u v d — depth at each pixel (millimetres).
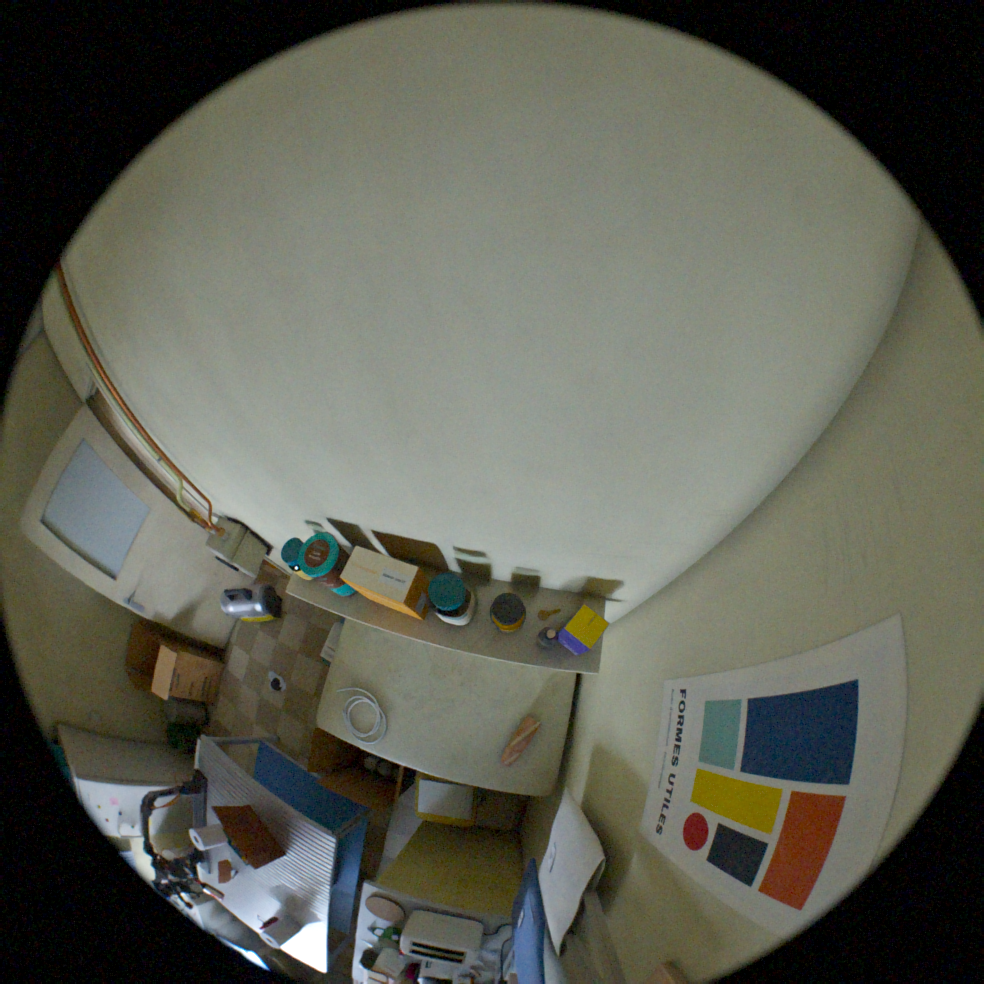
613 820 342
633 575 499
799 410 162
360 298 176
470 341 204
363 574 503
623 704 548
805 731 110
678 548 393
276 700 1409
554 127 59
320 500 500
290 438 349
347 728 842
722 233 87
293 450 374
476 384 239
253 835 358
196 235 77
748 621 253
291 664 1582
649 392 208
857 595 109
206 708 1208
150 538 910
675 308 144
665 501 314
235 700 1332
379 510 479
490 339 200
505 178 95
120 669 558
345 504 489
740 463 236
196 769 504
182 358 214
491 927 268
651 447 255
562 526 405
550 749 829
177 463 550
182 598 1174
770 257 83
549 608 605
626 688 563
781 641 189
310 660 1617
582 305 163
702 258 108
